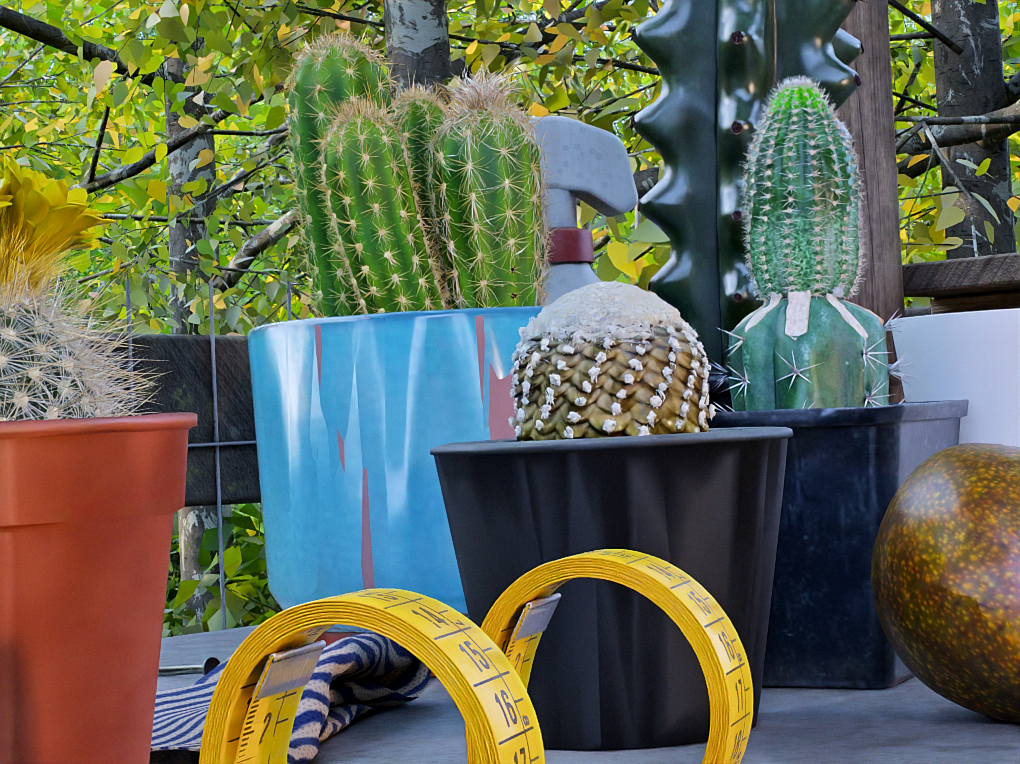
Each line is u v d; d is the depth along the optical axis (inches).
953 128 158.86
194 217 249.04
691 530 22.45
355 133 29.99
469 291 30.82
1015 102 173.09
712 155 33.11
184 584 220.21
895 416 25.87
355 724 25.70
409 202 30.33
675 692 22.64
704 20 33.01
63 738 16.85
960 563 22.61
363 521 29.48
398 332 29.24
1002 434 28.83
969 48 166.93
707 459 22.42
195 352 42.57
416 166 33.02
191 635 37.96
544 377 23.50
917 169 190.96
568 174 37.19
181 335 42.44
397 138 30.35
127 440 17.01
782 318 27.65
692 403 23.66
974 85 166.76
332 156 30.15
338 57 31.36
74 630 16.81
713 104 33.07
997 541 22.51
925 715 24.03
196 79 183.14
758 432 22.81
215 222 198.63
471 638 13.91
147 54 193.20
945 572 22.68
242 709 14.16
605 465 22.19
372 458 29.39
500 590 22.99
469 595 23.66
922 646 23.08
